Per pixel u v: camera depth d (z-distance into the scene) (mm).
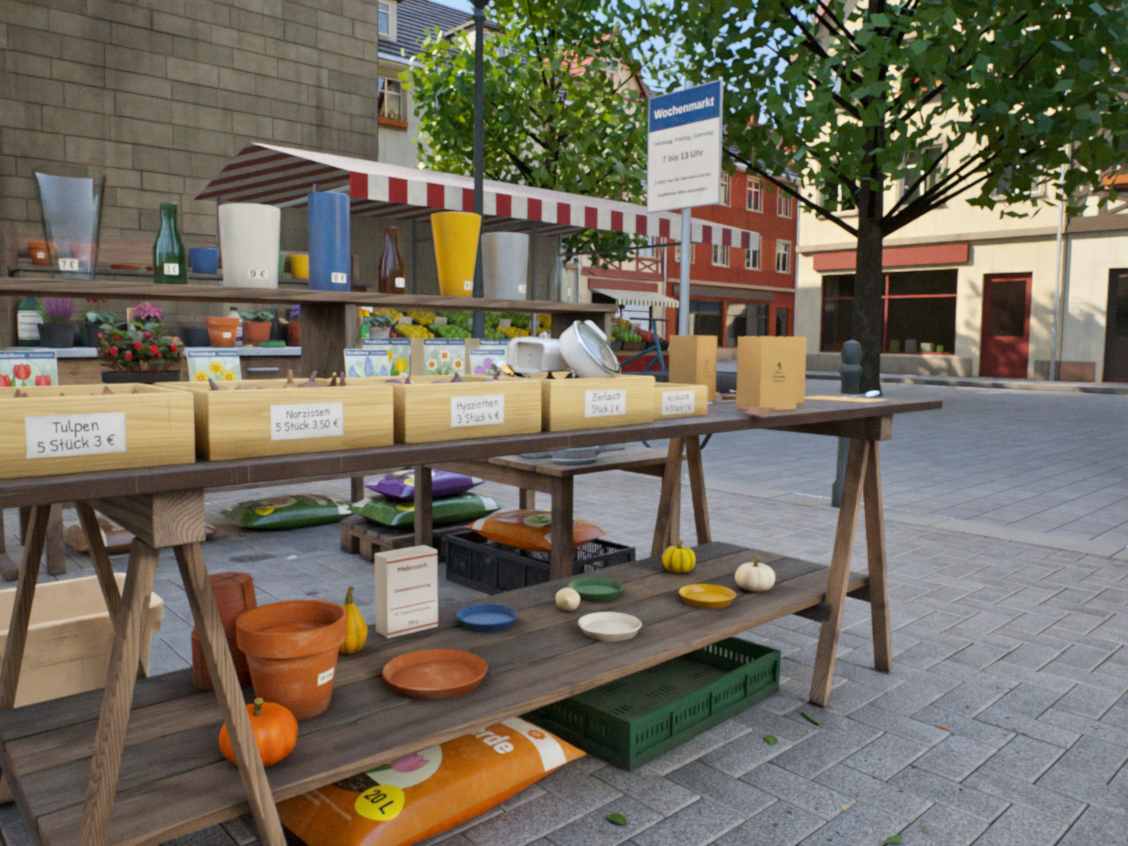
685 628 1880
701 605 2023
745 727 1990
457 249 1897
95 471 932
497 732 1715
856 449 2143
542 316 10020
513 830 1560
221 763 1252
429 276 11051
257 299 1566
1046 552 3679
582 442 1369
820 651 2123
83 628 1623
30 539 1432
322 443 1116
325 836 1413
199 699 1475
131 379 1181
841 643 2556
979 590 3106
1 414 868
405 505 3426
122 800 1142
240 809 1151
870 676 2299
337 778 1249
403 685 1536
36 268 3427
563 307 2038
